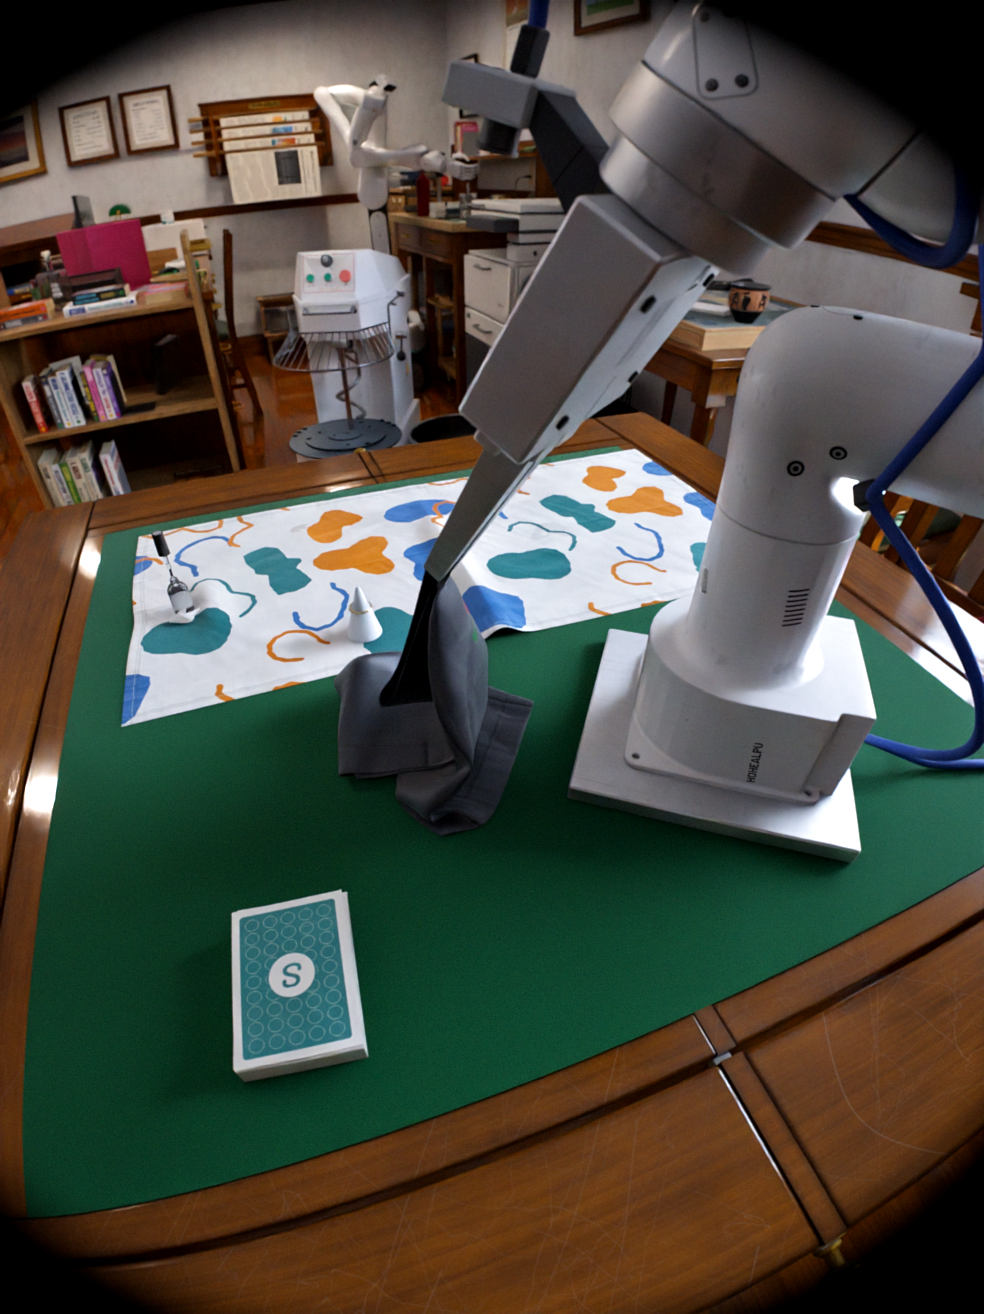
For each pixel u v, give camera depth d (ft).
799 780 1.279
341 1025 0.993
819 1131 0.876
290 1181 0.859
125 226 7.920
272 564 2.213
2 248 10.147
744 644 1.202
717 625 1.224
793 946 1.118
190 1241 0.787
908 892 1.184
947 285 4.484
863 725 1.178
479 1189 0.850
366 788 1.439
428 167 9.313
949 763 1.403
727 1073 0.959
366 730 1.488
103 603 2.064
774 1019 1.019
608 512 2.446
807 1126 0.884
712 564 1.191
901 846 1.267
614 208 0.574
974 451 0.782
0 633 1.954
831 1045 0.977
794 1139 0.872
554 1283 0.750
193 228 11.397
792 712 1.181
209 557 2.267
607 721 1.516
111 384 6.525
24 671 1.799
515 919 1.188
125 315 6.067
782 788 1.308
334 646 1.843
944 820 1.309
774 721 1.204
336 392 7.330
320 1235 0.803
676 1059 0.982
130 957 1.135
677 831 1.327
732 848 1.289
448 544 1.099
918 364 0.801
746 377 0.987
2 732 1.603
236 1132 0.911
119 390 6.843
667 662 1.303
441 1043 1.018
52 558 2.321
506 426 0.745
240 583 2.123
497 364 0.704
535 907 1.205
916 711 1.572
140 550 2.329
